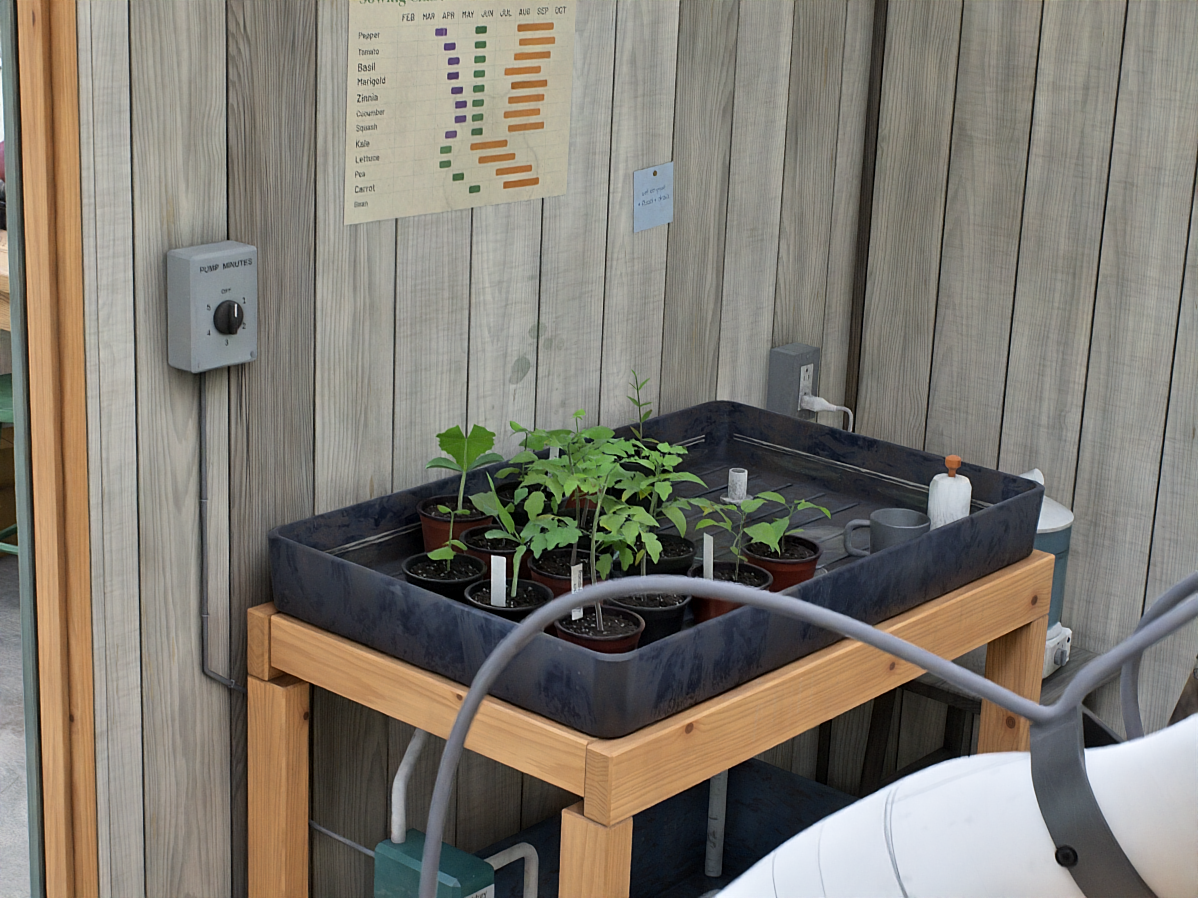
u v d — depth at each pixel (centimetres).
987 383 362.5
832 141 361.7
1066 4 340.2
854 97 363.6
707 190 339.7
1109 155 340.6
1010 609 308.0
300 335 282.9
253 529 284.2
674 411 338.4
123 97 254.1
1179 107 331.5
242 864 296.2
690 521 318.5
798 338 366.8
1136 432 346.7
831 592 274.1
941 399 368.8
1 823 375.3
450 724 262.1
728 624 258.6
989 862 80.8
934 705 381.9
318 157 278.5
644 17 319.6
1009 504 303.2
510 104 302.4
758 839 347.7
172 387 269.0
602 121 317.7
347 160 282.1
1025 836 80.2
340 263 285.4
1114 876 78.8
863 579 279.1
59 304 255.9
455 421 308.4
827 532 316.4
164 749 281.1
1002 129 351.6
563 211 315.7
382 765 312.8
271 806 286.6
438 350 302.7
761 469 342.4
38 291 258.1
